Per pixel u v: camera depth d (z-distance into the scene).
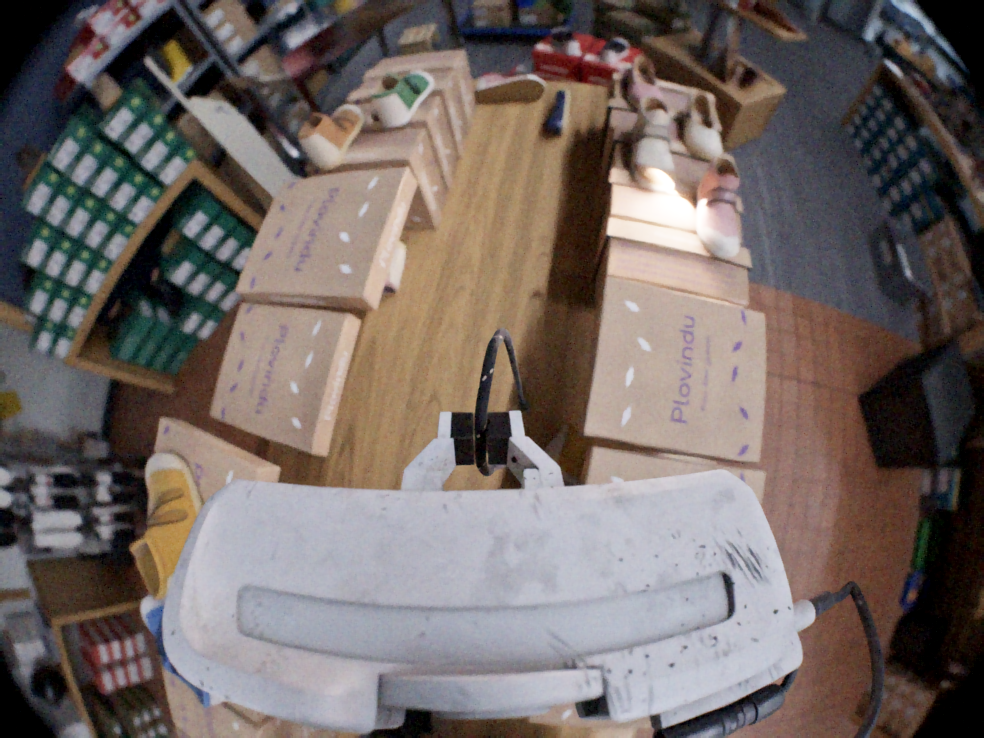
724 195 0.344
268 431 0.376
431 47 1.913
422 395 0.537
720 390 0.320
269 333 0.408
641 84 0.424
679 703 0.053
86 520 0.903
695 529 0.092
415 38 1.845
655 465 0.314
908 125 0.752
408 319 0.569
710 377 0.324
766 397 1.182
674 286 0.383
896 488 0.942
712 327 0.334
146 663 1.187
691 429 0.316
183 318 1.400
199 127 1.171
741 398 0.314
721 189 0.342
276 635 0.066
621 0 1.334
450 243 0.591
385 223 0.387
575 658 0.065
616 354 0.343
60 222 0.563
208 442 0.296
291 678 0.051
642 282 0.392
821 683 0.779
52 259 0.599
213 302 1.515
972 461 0.688
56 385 1.169
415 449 0.520
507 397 0.519
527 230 0.577
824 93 1.524
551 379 0.516
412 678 0.055
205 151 1.287
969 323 0.633
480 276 0.569
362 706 0.053
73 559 1.124
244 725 0.213
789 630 0.060
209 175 1.021
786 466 1.106
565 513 0.099
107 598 1.085
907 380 0.814
